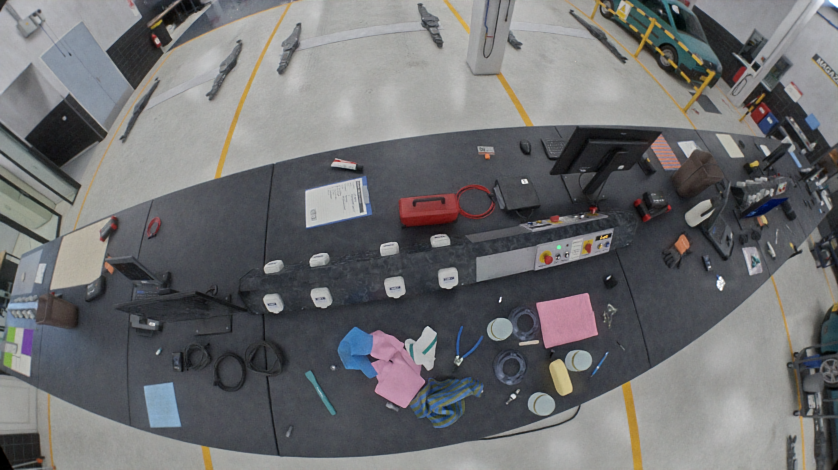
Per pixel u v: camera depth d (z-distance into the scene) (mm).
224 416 837
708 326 959
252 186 1340
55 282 1006
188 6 6345
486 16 2502
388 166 1376
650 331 987
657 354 935
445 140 1452
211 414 832
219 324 1007
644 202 1242
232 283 1105
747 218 1154
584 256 1144
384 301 1087
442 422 839
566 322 1023
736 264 1102
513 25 4134
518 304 1076
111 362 849
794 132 2689
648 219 1213
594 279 1112
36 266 1043
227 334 1001
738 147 1631
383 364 976
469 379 941
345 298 1065
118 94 3526
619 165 1134
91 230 1226
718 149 1571
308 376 939
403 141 1450
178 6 6078
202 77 3715
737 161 1532
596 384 910
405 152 1415
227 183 1355
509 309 1068
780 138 3177
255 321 1035
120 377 823
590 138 974
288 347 995
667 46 3601
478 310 1069
